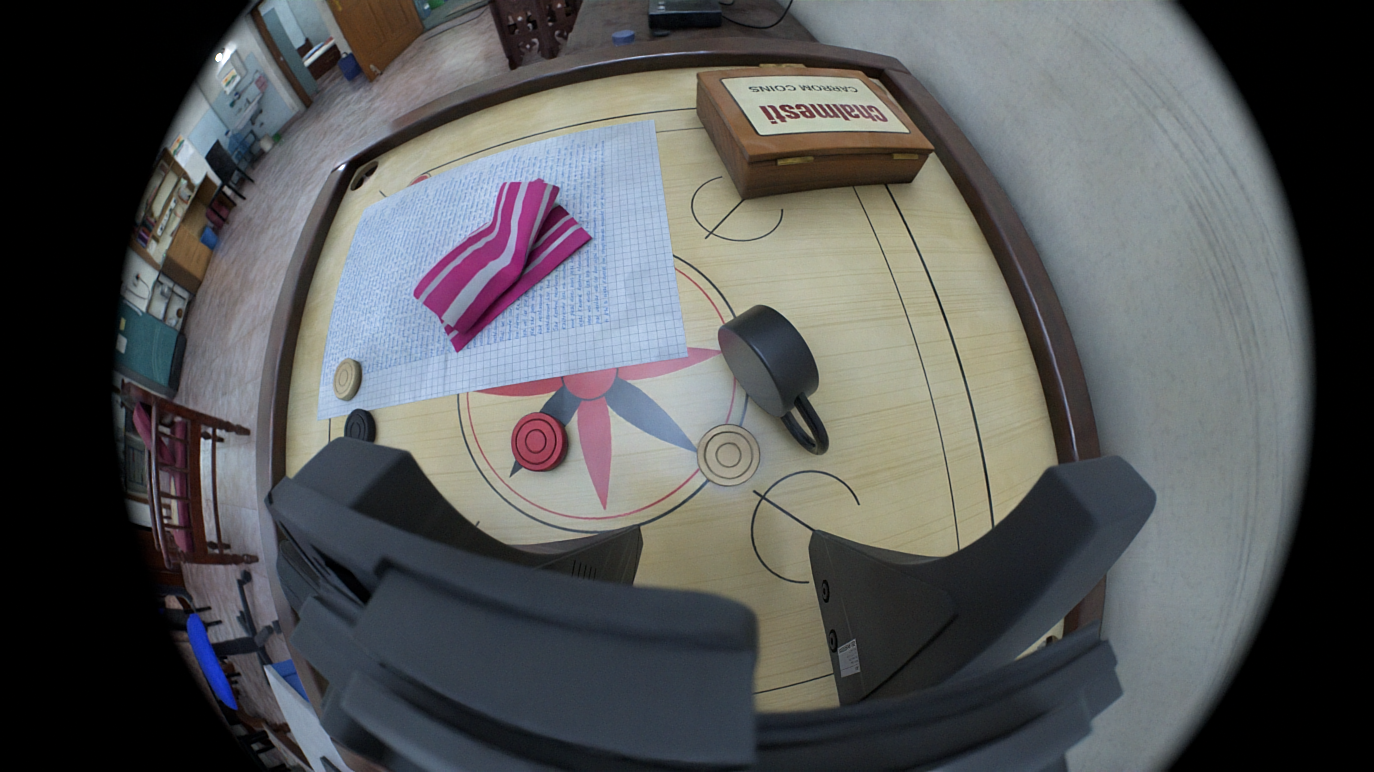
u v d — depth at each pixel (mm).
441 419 179
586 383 189
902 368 200
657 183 227
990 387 200
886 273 217
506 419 182
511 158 233
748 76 212
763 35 457
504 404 184
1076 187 175
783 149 189
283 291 177
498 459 176
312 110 1456
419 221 216
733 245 216
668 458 181
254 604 458
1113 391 181
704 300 205
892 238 225
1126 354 164
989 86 217
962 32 206
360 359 184
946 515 178
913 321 209
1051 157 188
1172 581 87
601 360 193
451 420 179
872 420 191
